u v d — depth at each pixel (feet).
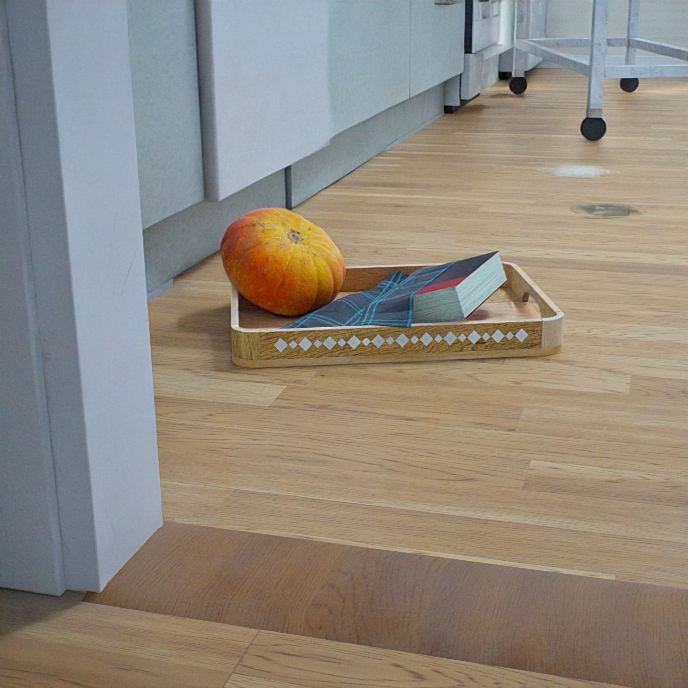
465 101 13.175
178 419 4.117
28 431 2.815
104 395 2.895
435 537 3.245
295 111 6.662
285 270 5.024
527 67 15.830
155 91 5.010
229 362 4.704
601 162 9.301
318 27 6.958
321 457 3.783
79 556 2.944
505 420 4.070
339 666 2.653
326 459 3.767
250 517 3.377
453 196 8.013
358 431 3.990
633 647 2.684
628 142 10.316
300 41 6.649
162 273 5.728
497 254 5.175
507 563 3.099
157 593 2.946
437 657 2.683
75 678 2.621
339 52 7.678
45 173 2.617
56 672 2.644
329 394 4.339
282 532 3.285
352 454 3.803
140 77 4.859
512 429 3.991
